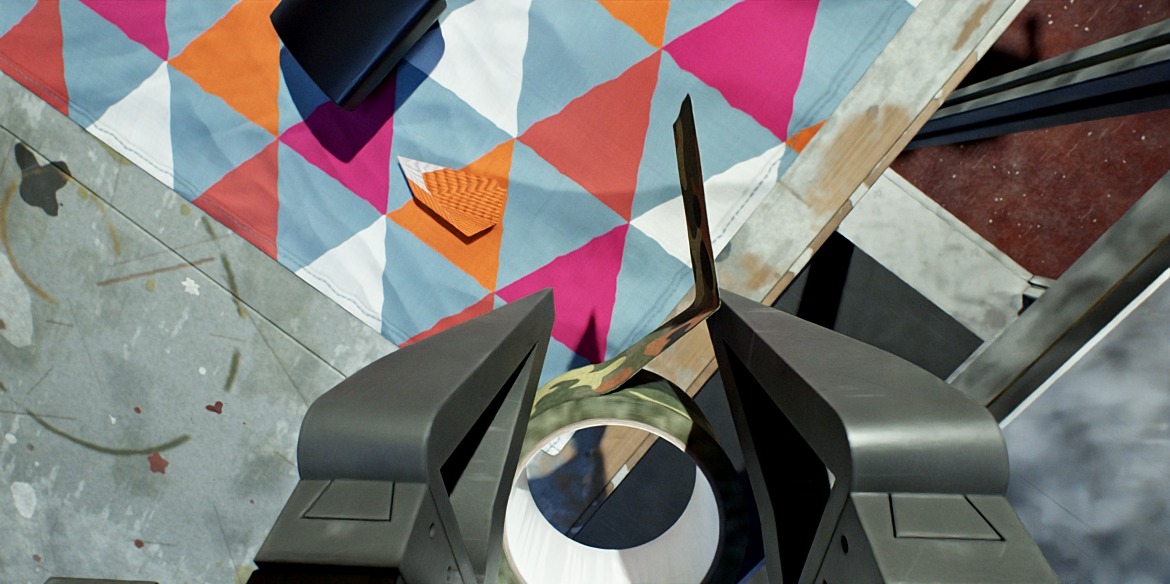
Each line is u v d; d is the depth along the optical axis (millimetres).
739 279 220
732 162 210
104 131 248
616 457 246
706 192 213
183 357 270
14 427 297
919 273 972
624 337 231
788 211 211
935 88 194
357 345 253
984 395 271
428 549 75
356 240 241
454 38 215
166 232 256
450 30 215
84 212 260
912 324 897
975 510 66
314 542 68
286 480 277
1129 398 237
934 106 196
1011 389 256
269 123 235
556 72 212
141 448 287
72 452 295
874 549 63
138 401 280
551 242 227
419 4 193
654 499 1040
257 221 246
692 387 233
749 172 209
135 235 259
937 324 891
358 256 242
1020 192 1051
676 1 200
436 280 239
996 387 267
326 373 259
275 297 254
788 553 98
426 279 240
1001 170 1047
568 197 222
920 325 895
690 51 203
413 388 83
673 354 231
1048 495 252
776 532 99
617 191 219
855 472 68
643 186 217
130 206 256
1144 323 230
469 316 240
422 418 75
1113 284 246
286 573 66
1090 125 1009
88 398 285
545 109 216
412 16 195
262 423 271
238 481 282
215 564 297
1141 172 1013
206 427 277
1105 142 1011
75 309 274
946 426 68
